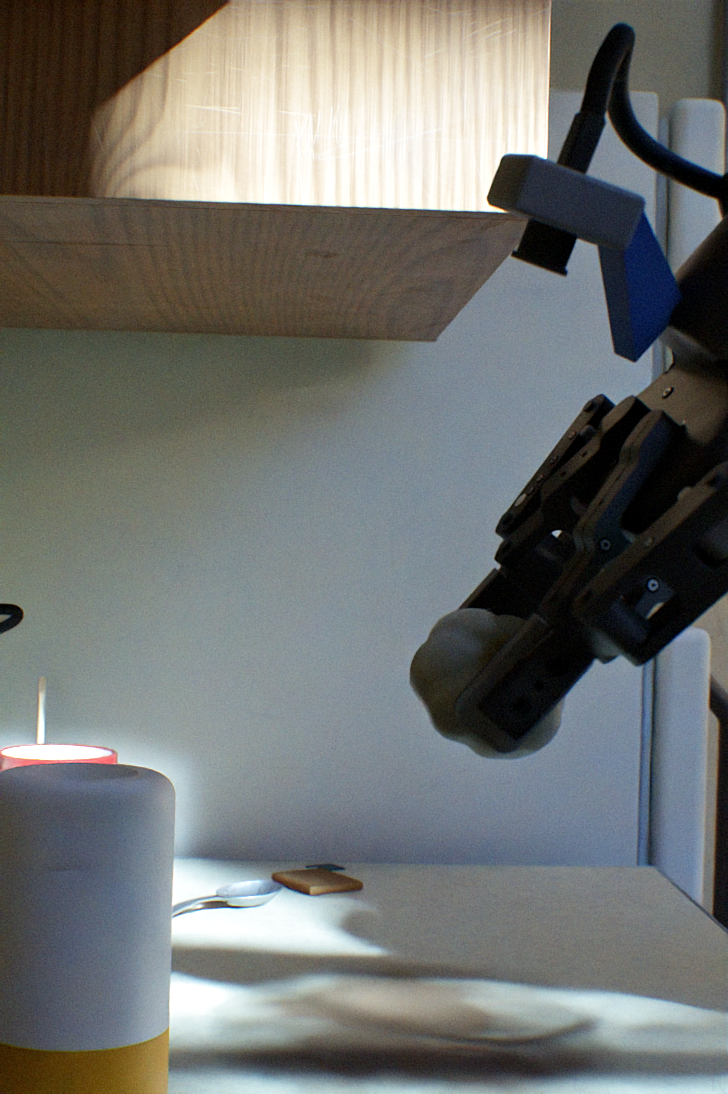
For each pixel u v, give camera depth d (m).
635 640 0.465
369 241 0.853
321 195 0.763
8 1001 0.611
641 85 2.038
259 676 1.337
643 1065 0.823
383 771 1.342
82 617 1.331
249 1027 0.869
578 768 1.349
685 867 1.354
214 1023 0.874
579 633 0.476
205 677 1.335
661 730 1.355
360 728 1.341
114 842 0.610
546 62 0.767
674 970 1.005
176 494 1.333
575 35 2.034
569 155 0.487
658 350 1.364
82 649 1.331
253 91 0.761
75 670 1.331
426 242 0.852
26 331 1.327
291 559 1.338
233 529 1.335
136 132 0.759
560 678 0.484
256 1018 0.885
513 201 0.471
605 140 1.347
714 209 1.352
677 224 1.353
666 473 0.482
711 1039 0.868
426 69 0.764
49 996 0.606
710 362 0.486
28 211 0.795
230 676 1.336
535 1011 0.912
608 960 1.025
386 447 1.341
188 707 1.335
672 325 0.490
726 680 2.047
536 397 1.346
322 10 0.762
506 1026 0.883
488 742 0.493
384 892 1.200
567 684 0.484
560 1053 0.839
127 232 0.847
